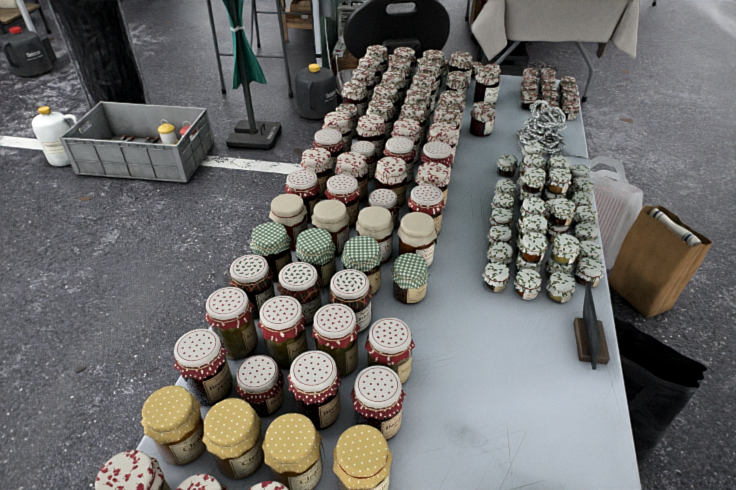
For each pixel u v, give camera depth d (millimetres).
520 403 858
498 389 878
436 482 761
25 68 3557
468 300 1031
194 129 2672
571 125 1565
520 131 1503
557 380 892
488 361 921
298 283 918
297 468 689
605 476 768
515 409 850
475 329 976
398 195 1228
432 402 860
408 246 1051
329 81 3023
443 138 1320
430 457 790
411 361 870
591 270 1029
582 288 1055
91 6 2628
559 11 2830
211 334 817
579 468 777
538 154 1292
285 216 1080
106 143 2549
